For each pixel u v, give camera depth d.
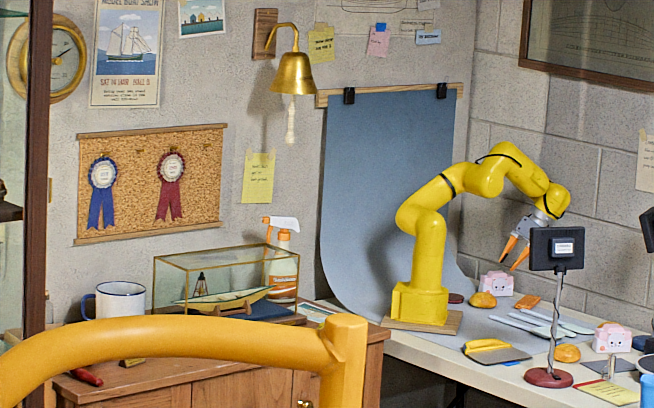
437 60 4.082
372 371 3.500
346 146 3.869
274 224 3.627
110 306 3.272
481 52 4.155
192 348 2.623
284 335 2.608
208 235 3.642
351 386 2.597
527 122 4.050
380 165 3.970
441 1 4.046
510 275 4.074
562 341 3.660
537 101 4.015
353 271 3.934
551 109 3.981
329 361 2.587
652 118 3.729
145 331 2.598
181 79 3.487
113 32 3.323
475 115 4.194
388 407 4.237
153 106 3.438
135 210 3.457
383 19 3.904
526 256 3.916
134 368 3.090
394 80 3.981
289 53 3.525
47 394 3.014
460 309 3.899
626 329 3.605
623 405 3.195
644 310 3.807
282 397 3.311
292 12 3.682
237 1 3.554
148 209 3.483
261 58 3.624
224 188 3.647
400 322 3.695
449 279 4.124
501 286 4.047
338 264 3.908
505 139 4.117
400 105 3.979
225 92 3.587
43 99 2.751
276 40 3.646
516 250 4.127
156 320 2.619
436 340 3.605
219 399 3.180
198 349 2.625
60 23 3.197
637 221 3.798
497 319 3.804
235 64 3.591
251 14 3.593
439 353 3.504
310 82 3.532
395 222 4.054
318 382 3.392
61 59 3.172
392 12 3.922
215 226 3.632
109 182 3.382
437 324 3.689
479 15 4.144
